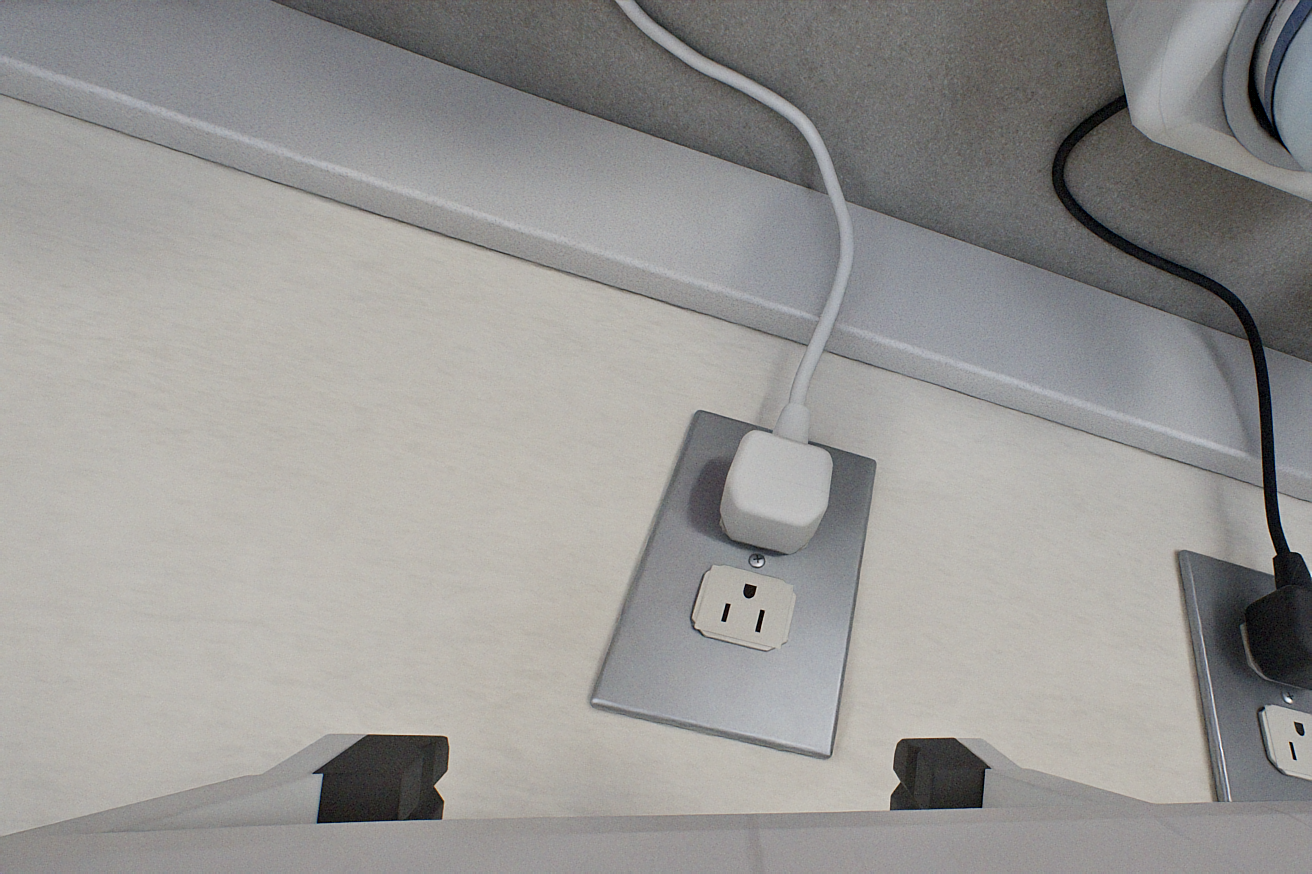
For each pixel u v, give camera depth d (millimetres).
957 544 281
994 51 291
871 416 307
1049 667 261
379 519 223
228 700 186
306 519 217
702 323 310
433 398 252
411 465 236
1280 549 299
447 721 197
